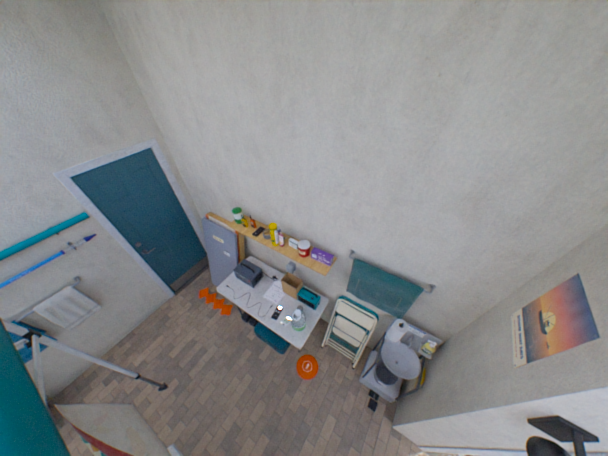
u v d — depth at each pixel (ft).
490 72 2.499
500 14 2.221
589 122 2.329
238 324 9.636
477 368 4.027
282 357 8.652
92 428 3.435
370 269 5.375
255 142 5.278
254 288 8.201
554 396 2.439
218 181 7.388
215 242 9.184
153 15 4.634
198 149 6.857
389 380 7.461
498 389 3.298
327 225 5.687
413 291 4.977
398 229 4.532
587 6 1.942
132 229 7.988
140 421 4.374
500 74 2.467
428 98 2.951
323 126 4.045
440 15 2.445
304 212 5.880
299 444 6.856
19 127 5.008
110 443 3.500
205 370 8.371
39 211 5.785
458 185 3.401
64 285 6.859
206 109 5.520
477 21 2.328
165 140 7.672
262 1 3.337
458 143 3.073
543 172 2.770
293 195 5.701
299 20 3.222
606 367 2.081
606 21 1.937
